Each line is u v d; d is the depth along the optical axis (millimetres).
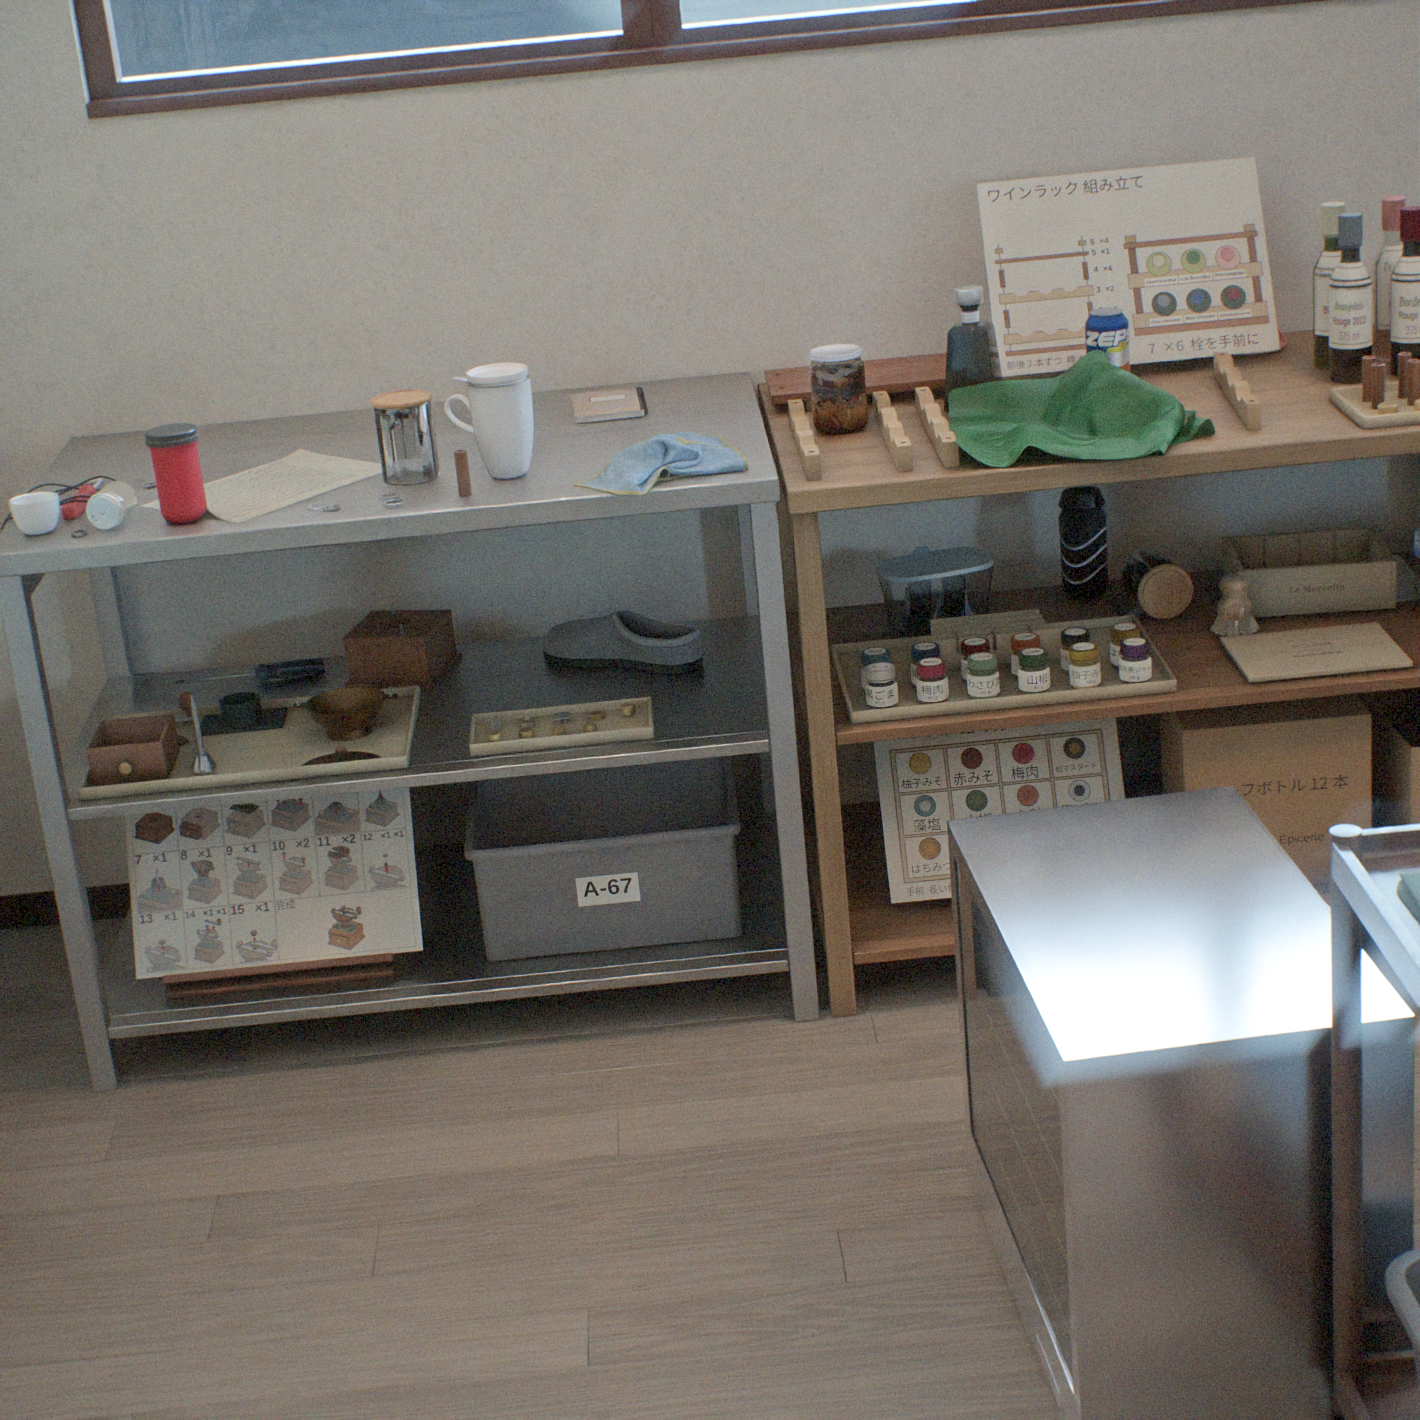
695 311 4059
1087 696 3673
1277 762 3775
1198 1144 2602
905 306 4072
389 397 3620
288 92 3905
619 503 3492
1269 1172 2622
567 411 3945
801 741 4246
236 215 3975
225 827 3870
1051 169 4010
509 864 3784
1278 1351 2696
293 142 3942
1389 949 2287
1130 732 4336
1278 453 3512
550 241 4011
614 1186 3407
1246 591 3863
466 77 3909
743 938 3841
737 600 4224
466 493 3536
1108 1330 2666
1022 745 3887
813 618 3584
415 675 3969
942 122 3977
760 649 4006
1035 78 3961
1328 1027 2572
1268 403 3706
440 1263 3269
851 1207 3308
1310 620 3910
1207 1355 2689
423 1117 3625
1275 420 3617
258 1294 3238
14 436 4076
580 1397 2976
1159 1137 2595
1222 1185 2621
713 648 4029
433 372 4073
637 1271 3212
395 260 4010
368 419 4010
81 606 4176
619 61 3912
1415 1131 3360
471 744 3678
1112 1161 2599
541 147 3962
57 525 3585
